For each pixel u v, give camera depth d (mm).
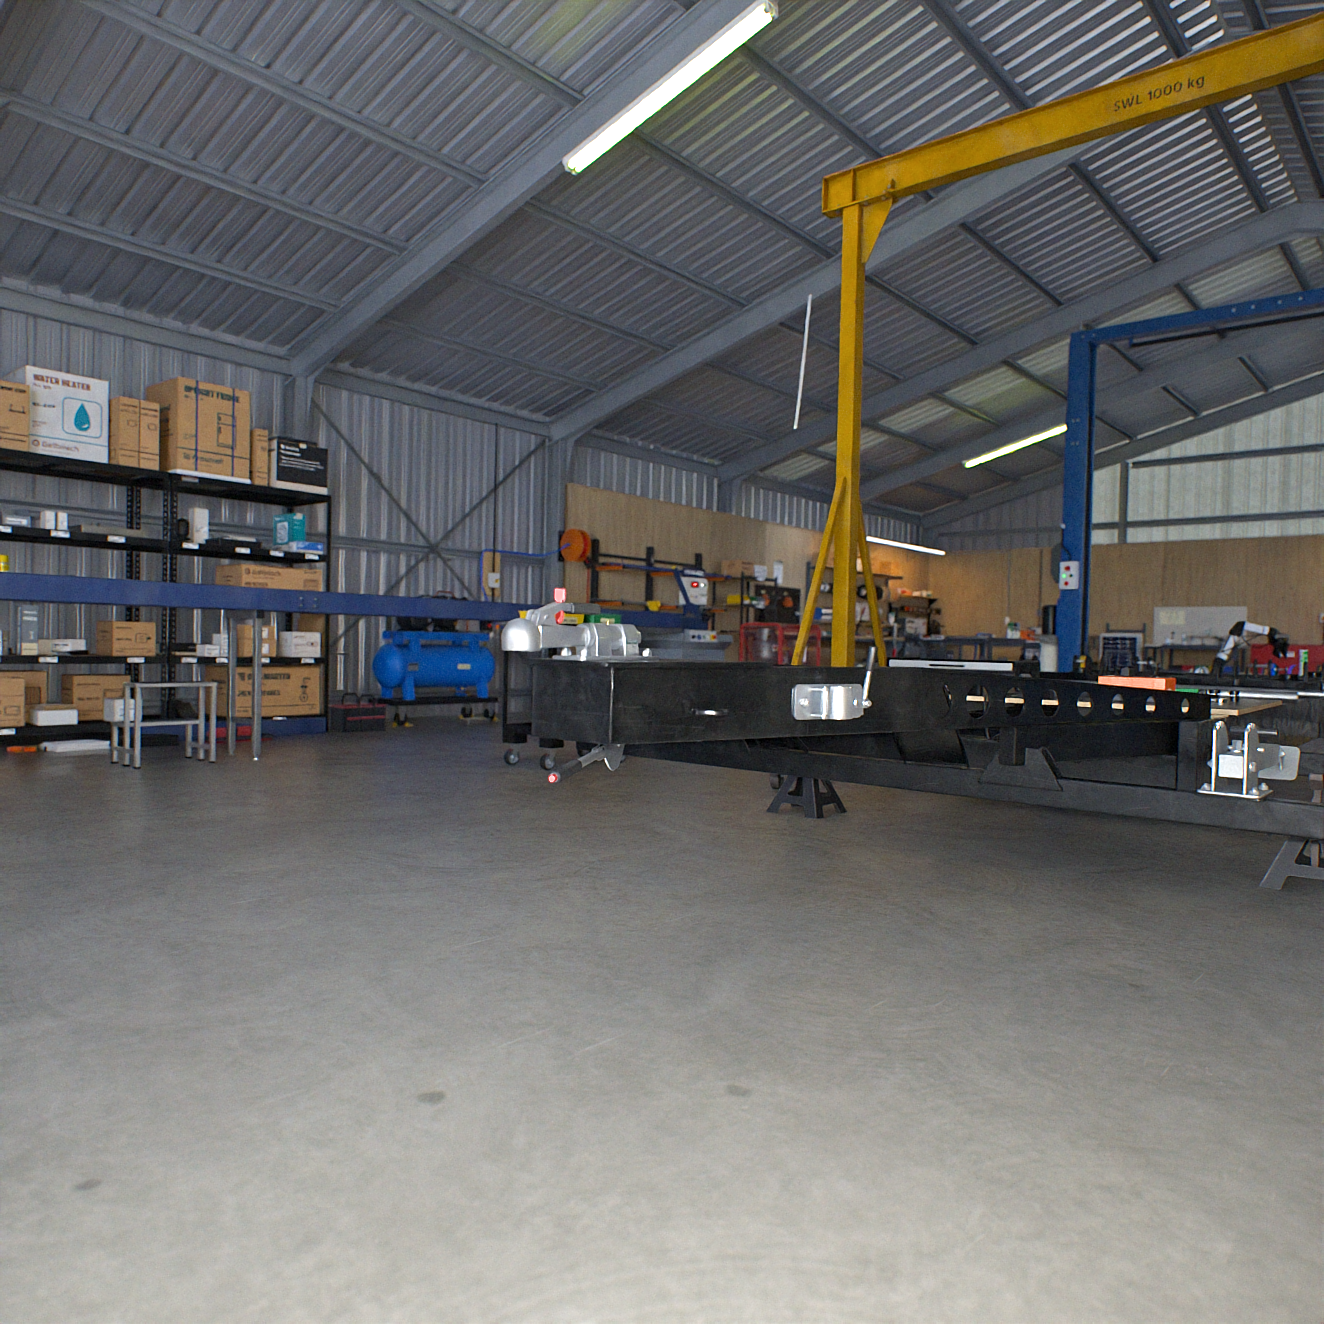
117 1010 1931
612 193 6999
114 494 7297
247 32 5179
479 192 6606
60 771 5193
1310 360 13075
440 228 6912
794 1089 1654
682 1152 1441
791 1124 1533
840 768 2876
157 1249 1186
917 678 2313
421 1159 1404
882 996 2108
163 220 6449
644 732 1932
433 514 9462
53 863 3138
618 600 10575
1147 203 8414
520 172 6432
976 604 16418
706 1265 1179
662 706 1952
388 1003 2001
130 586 5285
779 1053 1800
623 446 11440
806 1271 1172
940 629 16502
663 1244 1219
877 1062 1770
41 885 2864
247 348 8015
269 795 4570
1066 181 7878
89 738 6825
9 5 4787
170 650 6760
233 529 7977
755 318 8821
